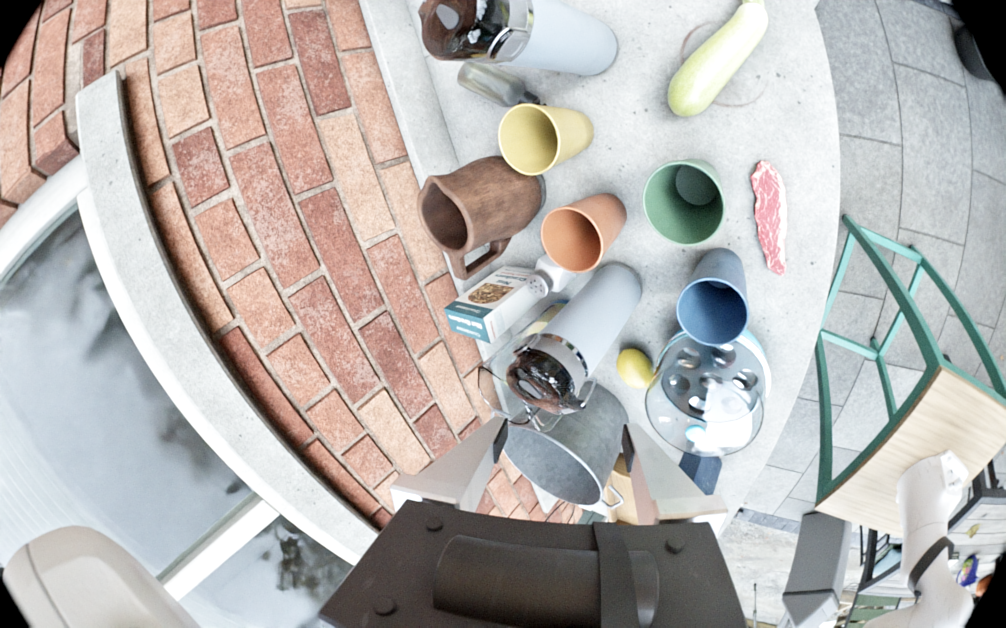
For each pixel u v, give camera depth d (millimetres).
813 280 268
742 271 300
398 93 433
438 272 605
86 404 560
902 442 214
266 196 348
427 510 100
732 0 154
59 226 335
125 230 188
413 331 575
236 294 341
